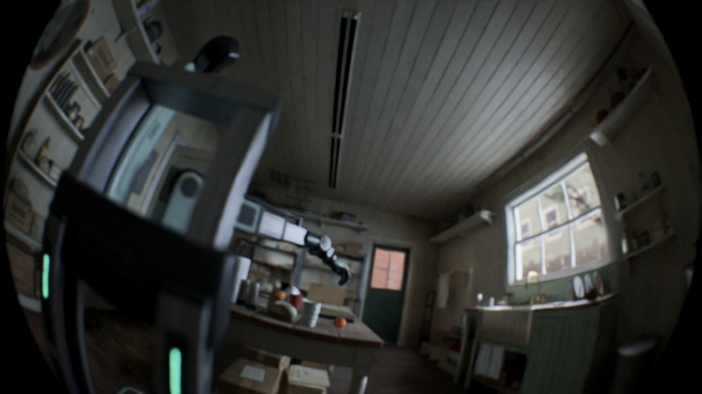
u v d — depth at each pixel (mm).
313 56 1630
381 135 2475
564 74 1061
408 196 3776
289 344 735
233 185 316
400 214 4553
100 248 172
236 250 3684
